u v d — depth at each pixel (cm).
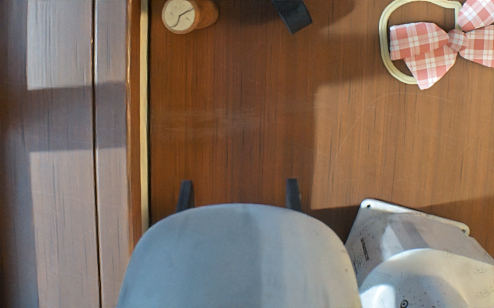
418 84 41.6
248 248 10.8
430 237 36.8
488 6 40.2
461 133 41.7
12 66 30.4
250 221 11.8
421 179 42.0
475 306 34.2
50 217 30.1
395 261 34.9
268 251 10.7
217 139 44.1
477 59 41.0
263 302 9.2
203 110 44.2
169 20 30.4
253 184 43.7
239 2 43.9
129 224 29.6
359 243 39.9
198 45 44.3
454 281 34.0
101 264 29.8
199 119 44.2
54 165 30.1
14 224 30.4
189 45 44.4
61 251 30.1
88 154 29.9
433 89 42.0
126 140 29.6
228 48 44.0
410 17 42.3
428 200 41.9
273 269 10.2
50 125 30.1
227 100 44.0
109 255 29.7
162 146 44.6
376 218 41.8
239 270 10.1
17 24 30.4
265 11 43.7
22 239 30.4
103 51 29.8
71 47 30.0
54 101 30.1
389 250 35.9
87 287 29.9
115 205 29.7
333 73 43.0
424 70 41.5
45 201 30.2
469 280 34.3
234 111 43.9
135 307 9.9
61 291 30.1
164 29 44.6
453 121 41.8
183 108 44.4
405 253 34.8
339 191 42.8
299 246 11.1
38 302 30.3
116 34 29.7
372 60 42.6
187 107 44.4
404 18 42.4
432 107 42.0
